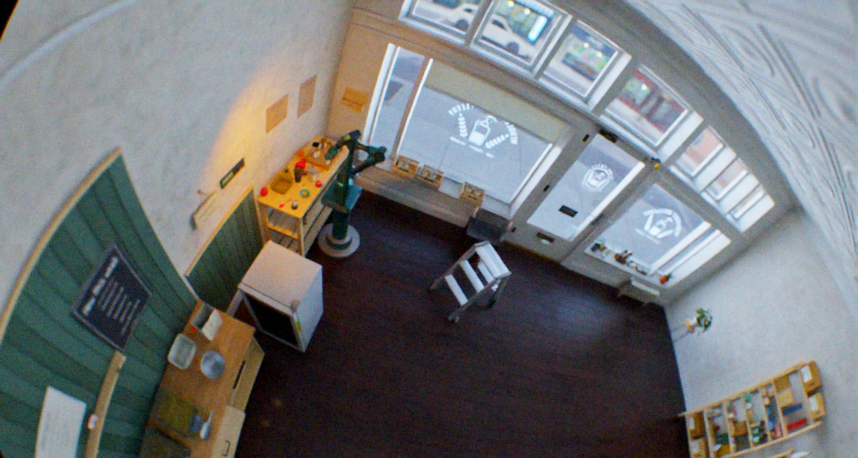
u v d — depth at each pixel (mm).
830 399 1788
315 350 2331
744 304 3702
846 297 2030
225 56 971
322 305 2453
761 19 484
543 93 2713
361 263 3096
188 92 834
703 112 2544
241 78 1209
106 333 538
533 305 3865
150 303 907
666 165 3144
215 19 743
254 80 1348
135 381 734
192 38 674
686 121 2882
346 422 2089
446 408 2577
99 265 499
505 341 3343
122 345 652
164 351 1048
